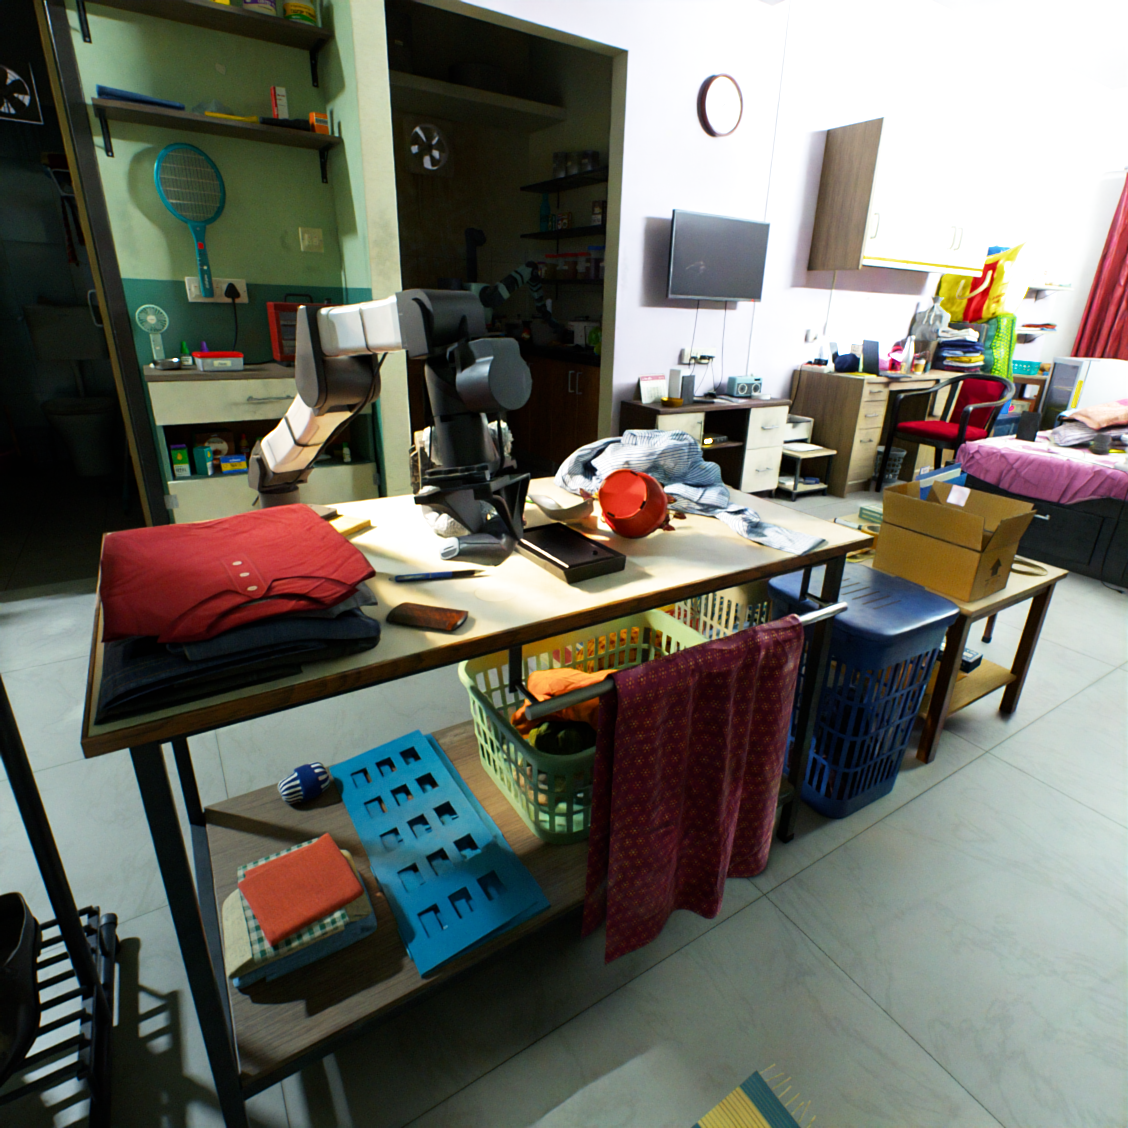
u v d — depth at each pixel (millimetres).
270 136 2326
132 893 1294
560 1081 1008
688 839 1106
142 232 2315
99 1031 1005
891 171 3744
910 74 4110
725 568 1036
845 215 3868
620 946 1068
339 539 814
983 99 4570
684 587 969
